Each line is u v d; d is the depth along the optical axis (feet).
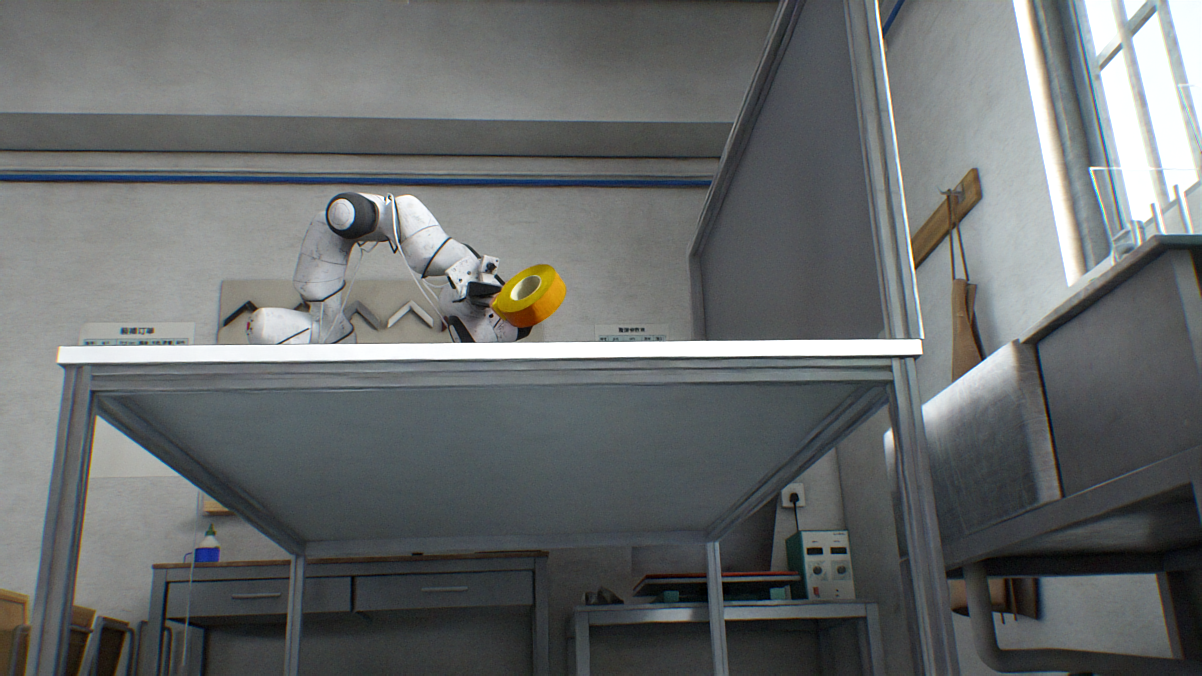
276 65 13.594
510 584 10.976
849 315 6.600
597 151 14.475
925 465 5.288
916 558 5.158
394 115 13.505
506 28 14.076
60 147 13.884
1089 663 6.100
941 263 10.251
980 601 6.164
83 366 5.093
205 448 6.706
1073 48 8.438
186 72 13.450
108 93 13.260
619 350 5.316
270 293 13.571
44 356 13.096
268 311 7.993
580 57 14.028
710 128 14.024
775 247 8.400
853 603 10.919
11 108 13.081
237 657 12.142
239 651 12.165
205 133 13.691
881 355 5.434
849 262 6.594
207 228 13.832
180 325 13.367
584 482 8.200
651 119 13.811
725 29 14.366
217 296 13.539
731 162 9.770
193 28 13.668
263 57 13.616
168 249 13.691
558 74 13.914
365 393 5.718
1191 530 5.713
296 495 8.206
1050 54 8.523
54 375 13.029
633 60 14.083
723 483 8.439
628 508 9.343
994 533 5.257
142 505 12.608
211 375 5.159
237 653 12.156
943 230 10.057
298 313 8.129
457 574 10.965
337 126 13.638
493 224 14.203
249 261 13.732
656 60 14.113
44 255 13.523
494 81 13.796
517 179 14.302
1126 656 6.152
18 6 13.556
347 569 10.877
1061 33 8.580
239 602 10.697
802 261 7.636
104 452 12.769
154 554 12.436
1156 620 6.917
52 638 4.682
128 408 5.644
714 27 14.362
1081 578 7.817
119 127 13.480
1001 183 9.015
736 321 9.849
